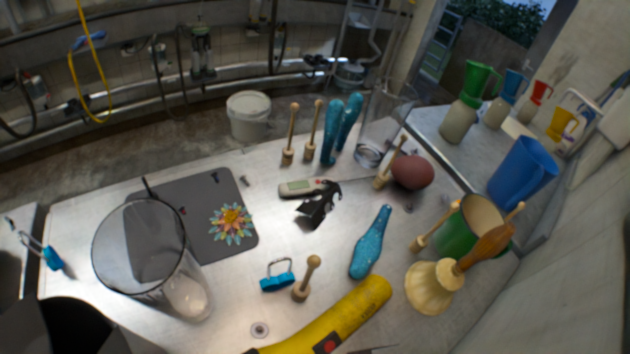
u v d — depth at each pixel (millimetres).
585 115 576
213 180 354
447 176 460
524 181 363
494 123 712
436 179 447
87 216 270
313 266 188
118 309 210
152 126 1695
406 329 258
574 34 897
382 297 248
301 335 208
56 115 1167
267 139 1790
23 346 80
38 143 1184
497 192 426
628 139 248
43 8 1215
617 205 170
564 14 1394
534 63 1879
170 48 1380
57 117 1181
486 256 202
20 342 80
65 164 1295
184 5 1139
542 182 340
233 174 371
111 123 1497
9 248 199
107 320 108
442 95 3056
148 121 1674
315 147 403
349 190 390
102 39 968
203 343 214
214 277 266
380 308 252
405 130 537
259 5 1235
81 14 735
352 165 428
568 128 644
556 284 177
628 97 231
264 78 1921
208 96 1835
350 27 2225
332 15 1675
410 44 2145
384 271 308
